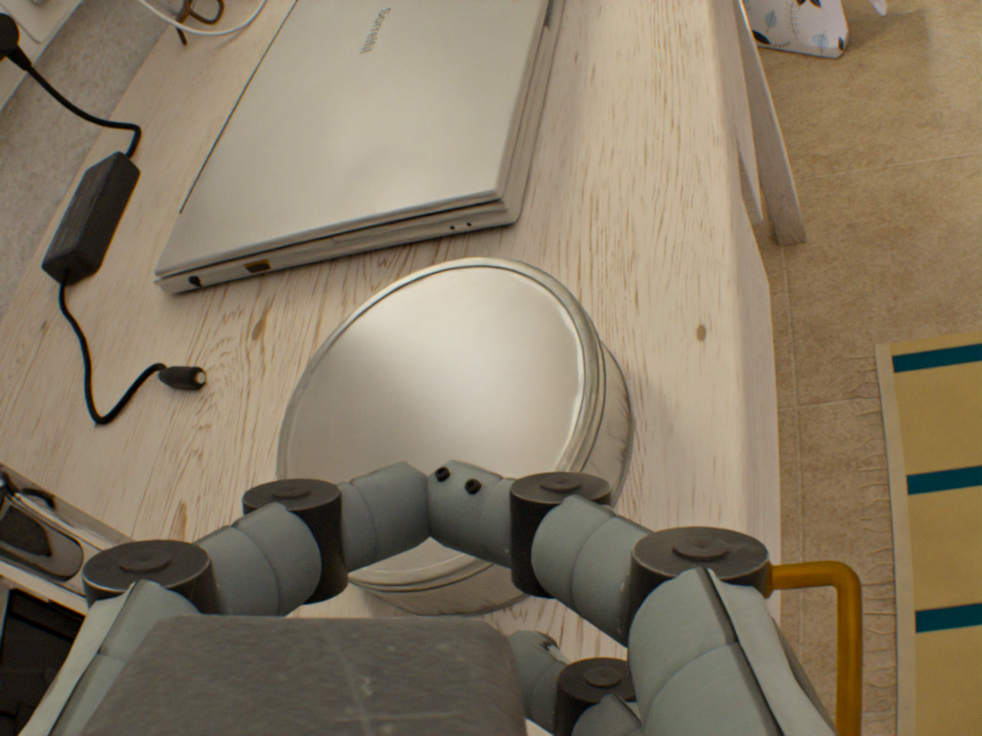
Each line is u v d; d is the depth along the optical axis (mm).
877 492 929
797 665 82
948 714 744
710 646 74
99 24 664
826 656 855
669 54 352
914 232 1086
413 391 264
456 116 354
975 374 933
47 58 607
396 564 232
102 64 668
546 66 372
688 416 254
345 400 276
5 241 565
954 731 731
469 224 334
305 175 386
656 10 376
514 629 242
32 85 592
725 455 241
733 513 230
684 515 237
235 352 377
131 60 703
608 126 343
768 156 1032
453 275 285
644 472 251
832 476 968
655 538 102
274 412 342
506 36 374
